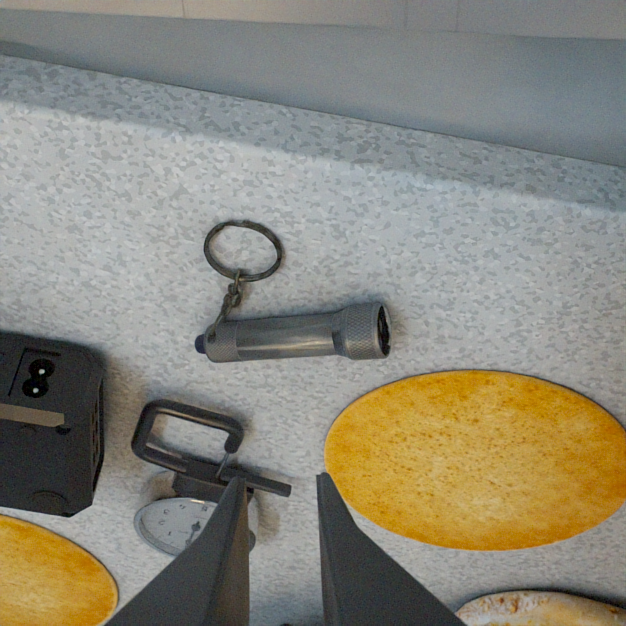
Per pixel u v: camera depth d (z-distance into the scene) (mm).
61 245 387
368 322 378
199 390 439
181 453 472
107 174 361
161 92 357
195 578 210
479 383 411
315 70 398
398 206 356
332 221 364
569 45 427
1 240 389
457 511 475
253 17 295
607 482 447
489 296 382
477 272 374
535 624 508
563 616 506
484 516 475
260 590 552
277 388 432
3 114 347
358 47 410
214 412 439
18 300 411
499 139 388
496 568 511
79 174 362
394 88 398
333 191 355
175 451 472
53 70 357
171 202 366
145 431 445
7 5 301
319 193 356
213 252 381
